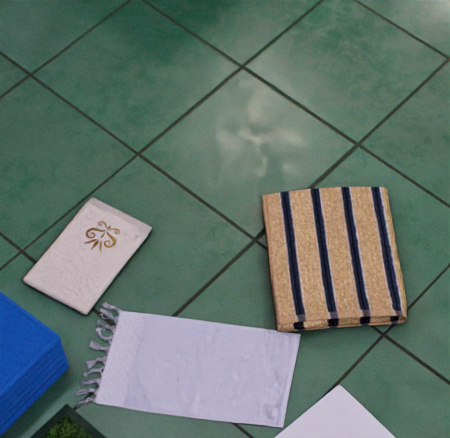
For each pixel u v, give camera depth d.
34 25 2.379
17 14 2.394
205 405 1.941
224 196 2.168
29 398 1.913
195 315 2.034
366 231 2.101
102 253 2.076
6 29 2.371
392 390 1.968
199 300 2.050
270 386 1.962
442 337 2.024
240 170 2.200
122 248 2.083
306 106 2.286
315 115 2.277
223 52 2.355
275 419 1.929
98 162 2.201
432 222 2.150
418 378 1.981
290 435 1.913
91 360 1.982
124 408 1.937
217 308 2.042
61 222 2.128
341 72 2.335
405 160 2.224
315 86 2.314
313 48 2.366
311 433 1.915
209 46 2.362
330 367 1.987
